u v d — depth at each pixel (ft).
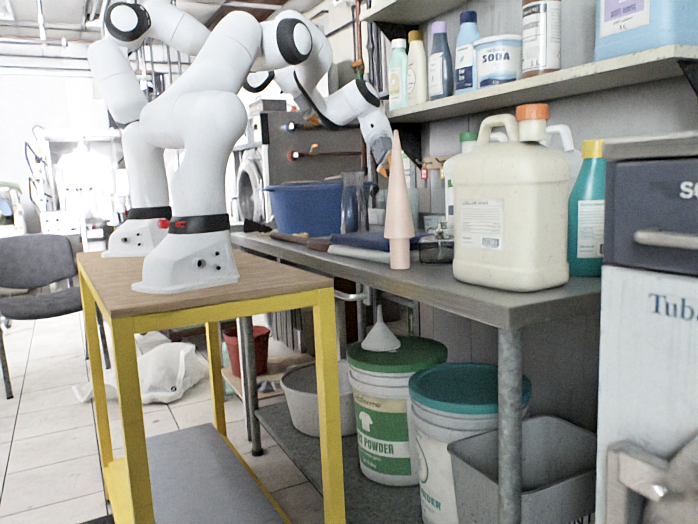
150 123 3.863
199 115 3.635
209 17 19.948
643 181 1.856
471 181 3.108
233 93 3.726
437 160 6.110
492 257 3.054
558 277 3.014
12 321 15.670
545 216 2.922
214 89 4.007
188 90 3.913
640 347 1.949
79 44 22.375
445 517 4.495
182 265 3.703
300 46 4.326
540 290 3.010
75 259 22.044
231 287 3.718
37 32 20.878
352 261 4.312
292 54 4.325
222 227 3.920
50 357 12.172
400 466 5.351
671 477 1.764
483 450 4.011
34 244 11.239
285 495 6.482
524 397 4.331
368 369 5.217
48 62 21.975
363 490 5.362
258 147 12.765
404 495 5.250
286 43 4.274
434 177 6.589
